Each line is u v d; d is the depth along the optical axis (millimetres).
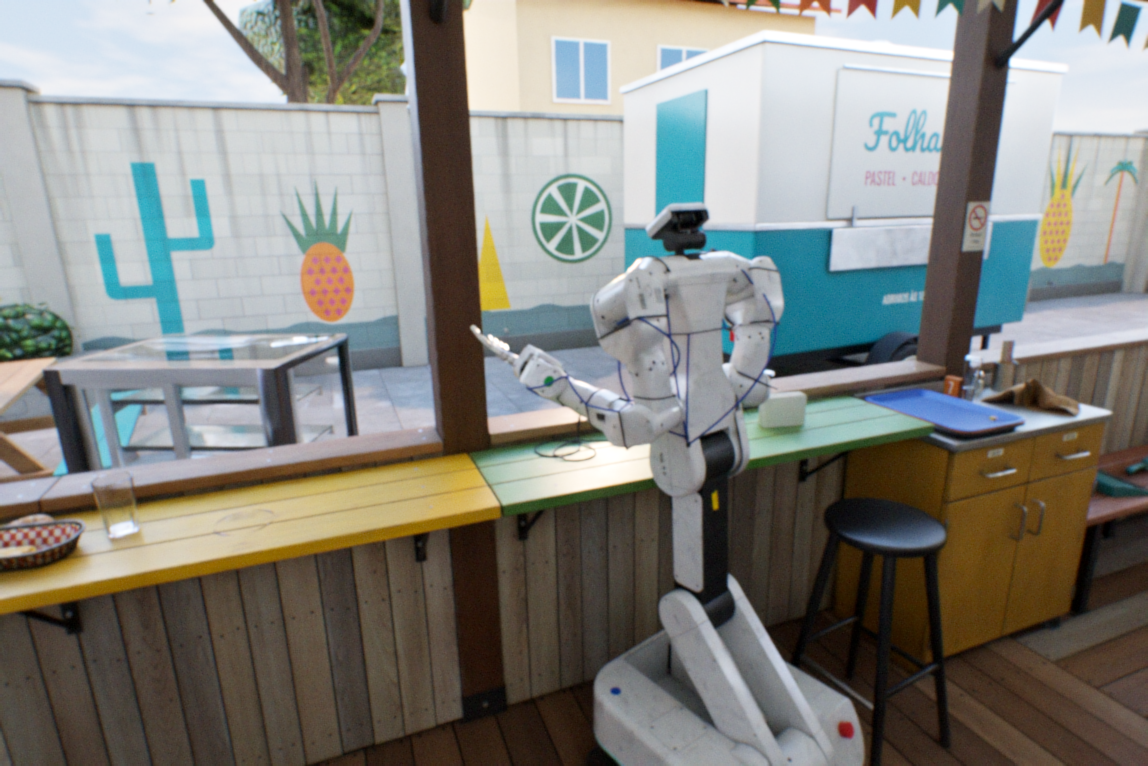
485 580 2012
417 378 6661
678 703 1663
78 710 1671
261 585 1769
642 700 1677
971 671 2282
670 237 1471
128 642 1678
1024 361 2710
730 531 2352
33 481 1621
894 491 2253
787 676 1605
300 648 1854
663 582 2291
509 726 2086
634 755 1601
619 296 1327
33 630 1589
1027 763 1902
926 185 4947
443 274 1745
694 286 1464
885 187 4775
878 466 2308
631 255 5998
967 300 2511
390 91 9657
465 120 1674
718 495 1581
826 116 4434
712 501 1569
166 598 1686
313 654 1873
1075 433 2227
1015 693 2175
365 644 1923
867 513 1907
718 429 1553
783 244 4529
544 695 2217
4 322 5311
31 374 3894
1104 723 2040
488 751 1990
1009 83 5110
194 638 1736
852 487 2439
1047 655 2353
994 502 2150
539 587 2105
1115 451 3086
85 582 1248
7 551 1331
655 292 1344
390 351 7122
